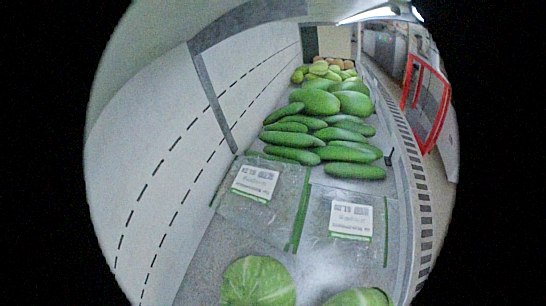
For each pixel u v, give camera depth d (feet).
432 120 1.892
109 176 0.281
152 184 0.586
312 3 0.591
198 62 0.748
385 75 5.841
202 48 0.639
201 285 0.713
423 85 2.177
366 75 2.060
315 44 3.171
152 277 0.450
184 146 0.817
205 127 0.982
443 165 1.311
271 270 0.528
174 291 0.610
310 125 1.520
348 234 0.674
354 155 0.983
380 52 6.519
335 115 1.459
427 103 2.110
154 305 0.334
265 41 1.579
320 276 0.661
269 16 0.419
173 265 0.677
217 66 0.964
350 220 0.726
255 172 1.004
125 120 0.373
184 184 0.841
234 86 1.220
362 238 0.621
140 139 0.489
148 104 0.505
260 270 0.529
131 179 0.437
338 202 0.835
